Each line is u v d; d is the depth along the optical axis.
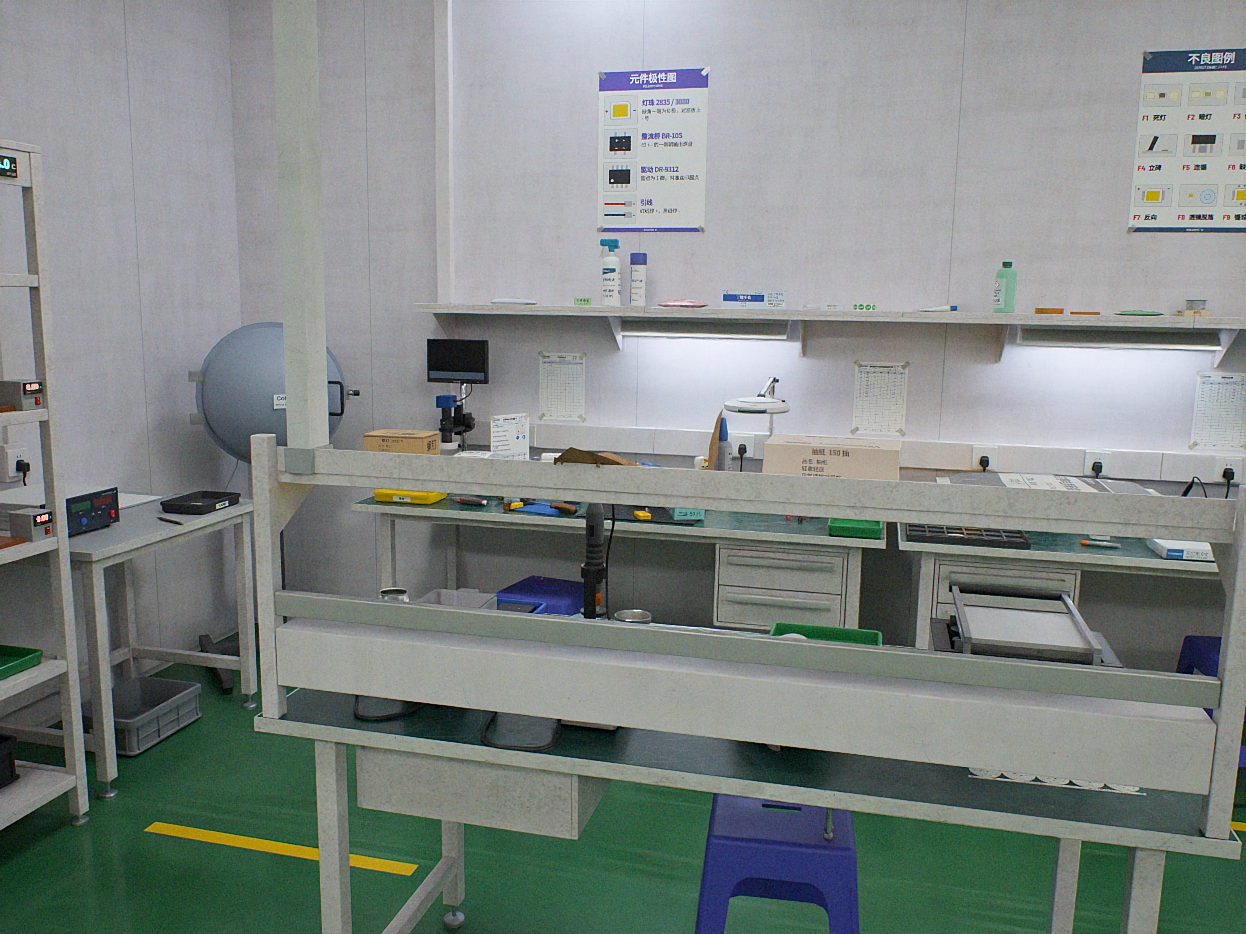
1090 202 3.498
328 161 4.174
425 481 1.600
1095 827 1.392
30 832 2.752
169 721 3.364
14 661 2.597
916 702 1.430
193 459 4.129
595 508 1.921
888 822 2.889
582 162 3.915
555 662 1.559
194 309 4.083
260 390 3.668
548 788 1.743
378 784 1.827
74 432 3.503
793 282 3.787
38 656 2.665
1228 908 2.486
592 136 3.890
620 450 4.011
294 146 1.558
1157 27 3.367
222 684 3.718
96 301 3.568
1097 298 3.539
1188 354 3.494
